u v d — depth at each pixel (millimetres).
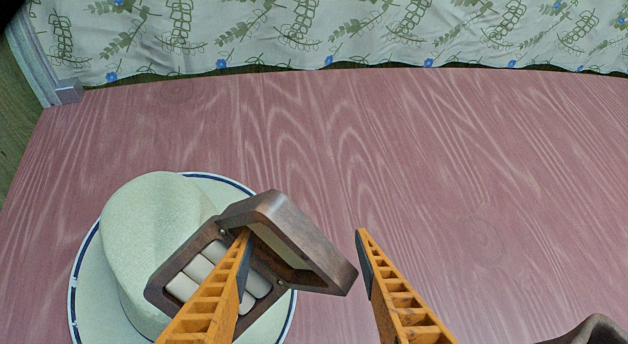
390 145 596
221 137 576
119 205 344
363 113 637
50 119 579
